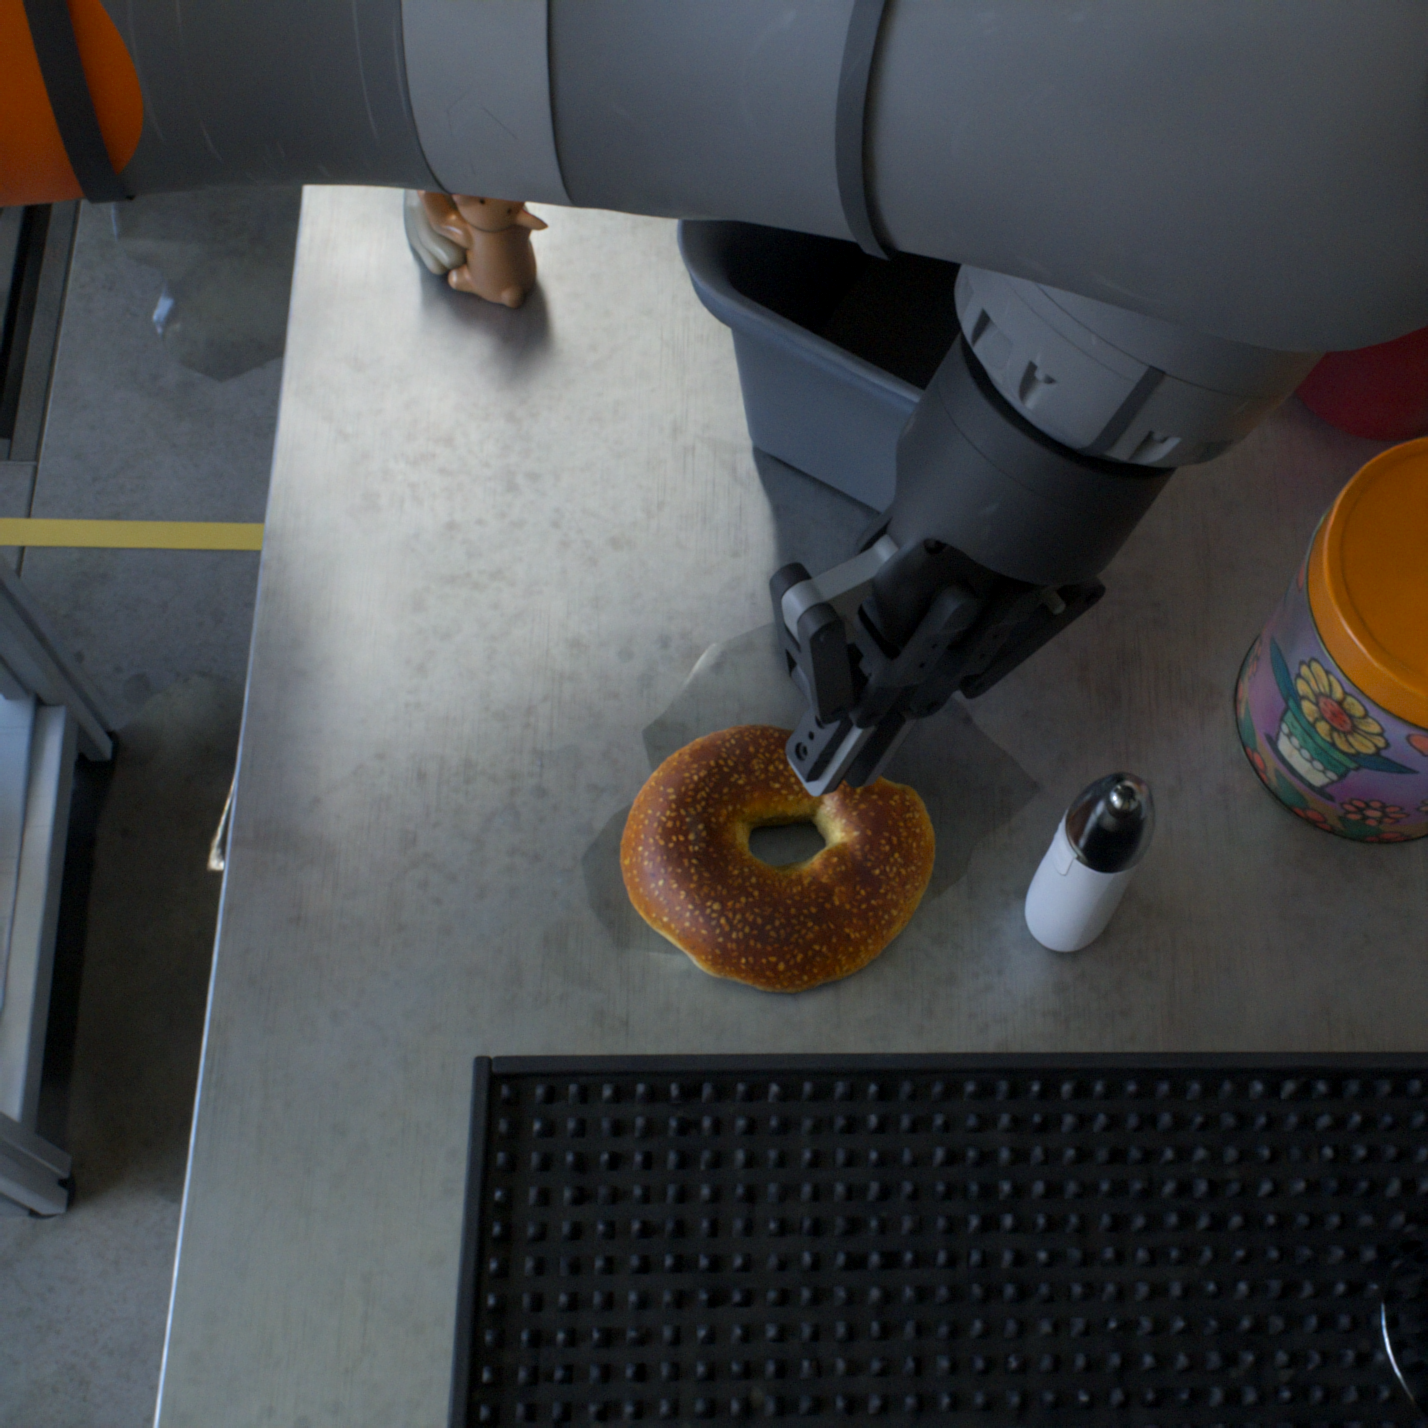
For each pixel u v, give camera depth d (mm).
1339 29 458
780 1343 692
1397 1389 705
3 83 484
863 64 474
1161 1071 736
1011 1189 710
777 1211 708
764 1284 698
